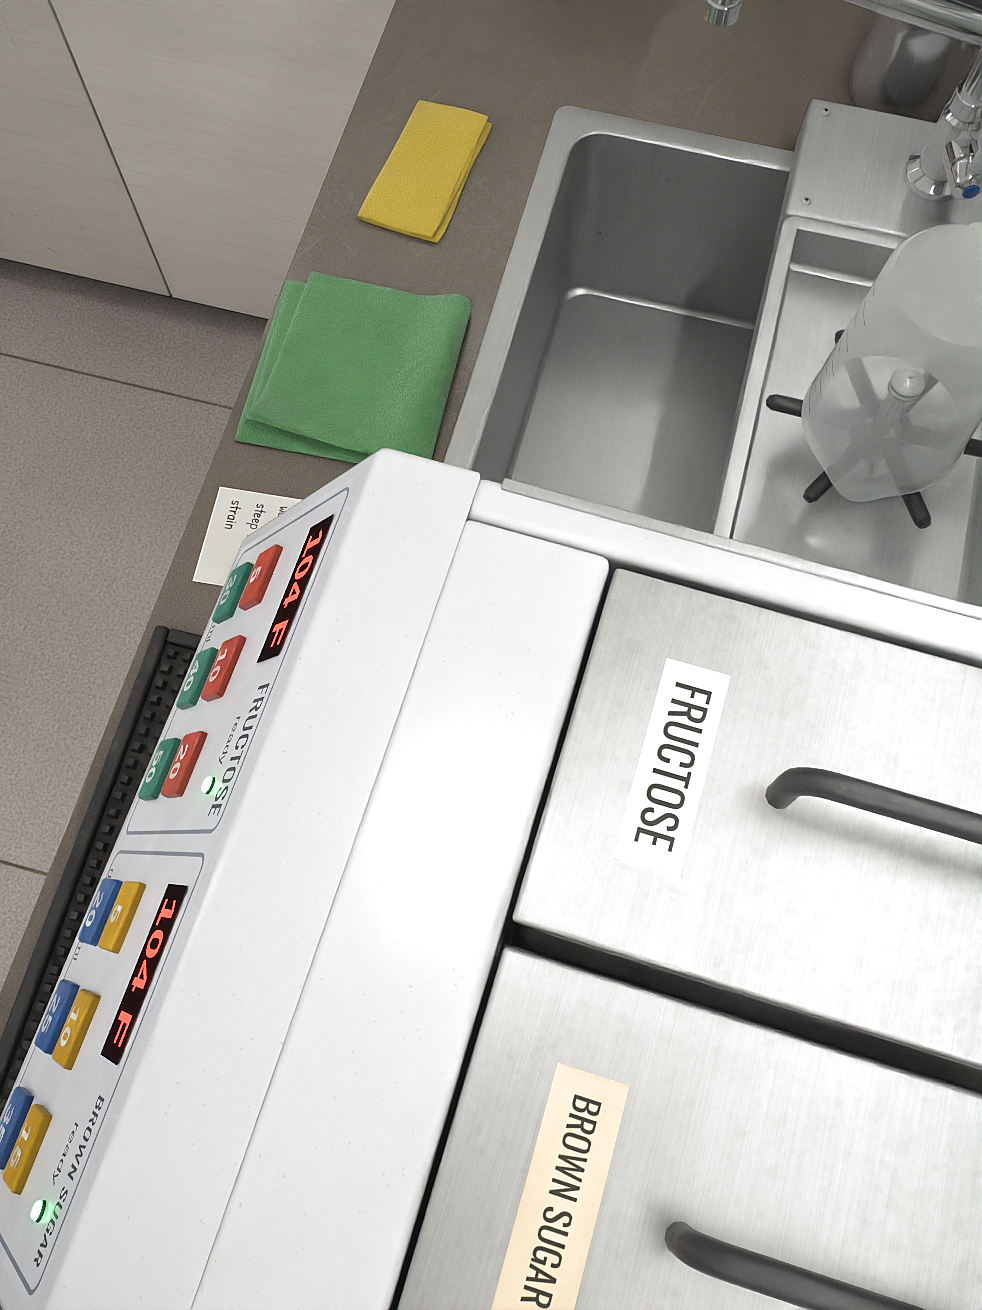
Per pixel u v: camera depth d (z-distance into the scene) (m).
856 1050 0.395
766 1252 0.321
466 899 0.355
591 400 1.110
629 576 0.392
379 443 0.846
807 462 0.849
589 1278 0.319
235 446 0.863
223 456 0.861
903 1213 0.324
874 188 0.886
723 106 0.976
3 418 1.920
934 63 0.906
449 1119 0.379
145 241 1.755
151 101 1.470
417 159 0.948
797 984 0.346
